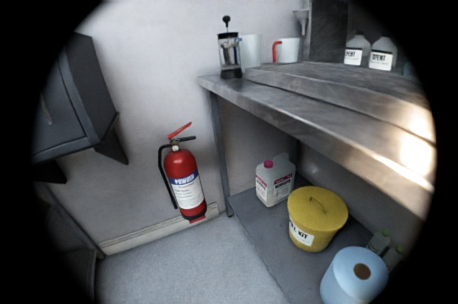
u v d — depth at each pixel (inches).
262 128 41.10
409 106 7.18
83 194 31.18
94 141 17.25
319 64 21.50
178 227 44.35
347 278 19.12
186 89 30.43
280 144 45.93
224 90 19.44
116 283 33.87
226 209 46.42
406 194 5.55
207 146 37.48
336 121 9.19
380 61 17.58
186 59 28.12
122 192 34.47
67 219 30.46
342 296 18.57
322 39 23.87
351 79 12.85
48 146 15.38
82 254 34.83
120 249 40.19
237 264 36.72
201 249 40.33
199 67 29.54
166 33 25.14
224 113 35.47
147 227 40.99
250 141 41.49
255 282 33.25
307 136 9.75
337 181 37.72
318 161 41.57
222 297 31.36
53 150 15.73
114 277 35.01
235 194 43.61
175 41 26.18
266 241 32.52
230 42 20.68
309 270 27.15
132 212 37.60
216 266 36.70
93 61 20.74
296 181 45.59
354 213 35.34
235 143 40.03
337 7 22.16
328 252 29.24
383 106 8.45
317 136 9.06
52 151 15.72
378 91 9.50
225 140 38.58
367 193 31.32
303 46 35.09
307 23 29.22
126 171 32.85
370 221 31.95
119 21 21.80
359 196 33.21
